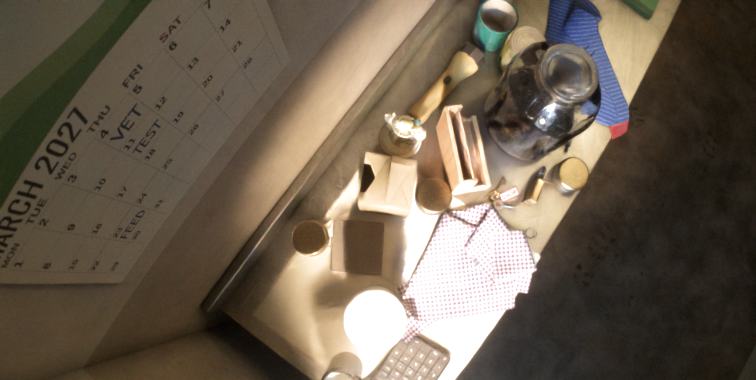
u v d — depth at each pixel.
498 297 0.934
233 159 0.587
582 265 1.836
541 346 1.785
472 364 1.776
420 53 1.026
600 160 1.907
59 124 0.270
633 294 1.814
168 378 0.690
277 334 0.929
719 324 1.784
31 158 0.262
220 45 0.386
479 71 1.020
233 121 0.501
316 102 0.730
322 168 0.949
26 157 0.257
